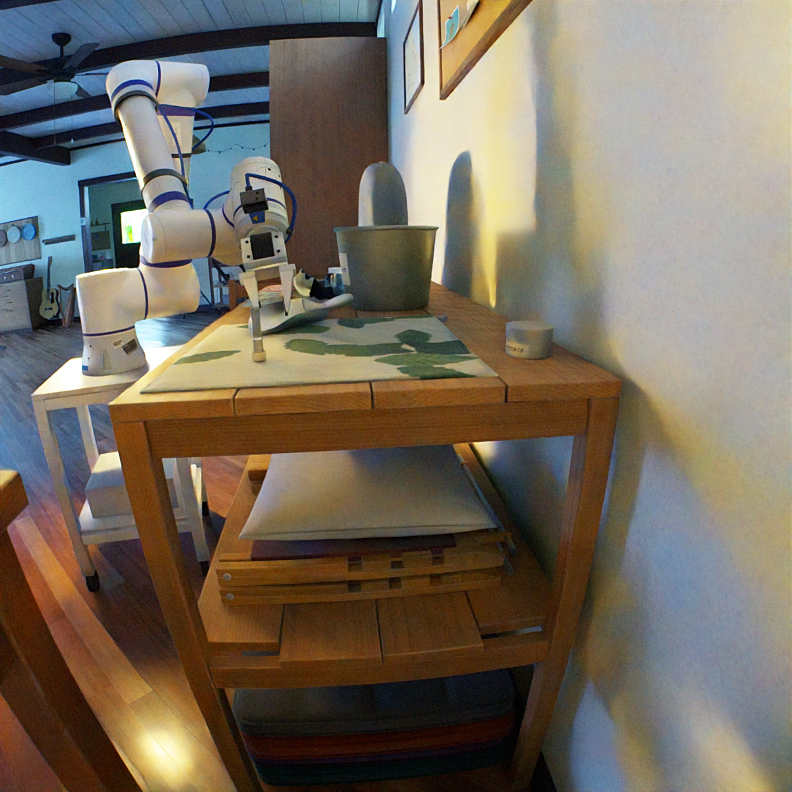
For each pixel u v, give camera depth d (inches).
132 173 247.69
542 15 24.14
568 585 23.63
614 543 22.64
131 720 35.58
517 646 25.03
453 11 41.71
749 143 11.85
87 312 47.82
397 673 24.68
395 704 30.35
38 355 184.01
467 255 48.17
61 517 67.14
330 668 23.77
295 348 26.13
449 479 29.30
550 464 30.64
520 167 31.82
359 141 113.18
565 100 23.72
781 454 12.16
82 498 73.11
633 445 20.92
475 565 28.20
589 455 21.22
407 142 82.87
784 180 10.83
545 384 19.87
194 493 52.67
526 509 35.27
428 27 56.43
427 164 65.66
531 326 23.68
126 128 36.66
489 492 39.90
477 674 32.62
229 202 34.80
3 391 133.88
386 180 46.03
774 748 11.03
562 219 26.42
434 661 24.66
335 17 122.13
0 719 32.83
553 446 30.08
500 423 20.47
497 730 30.96
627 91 17.84
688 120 14.47
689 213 15.58
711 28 12.05
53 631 44.55
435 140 59.02
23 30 96.54
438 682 32.16
